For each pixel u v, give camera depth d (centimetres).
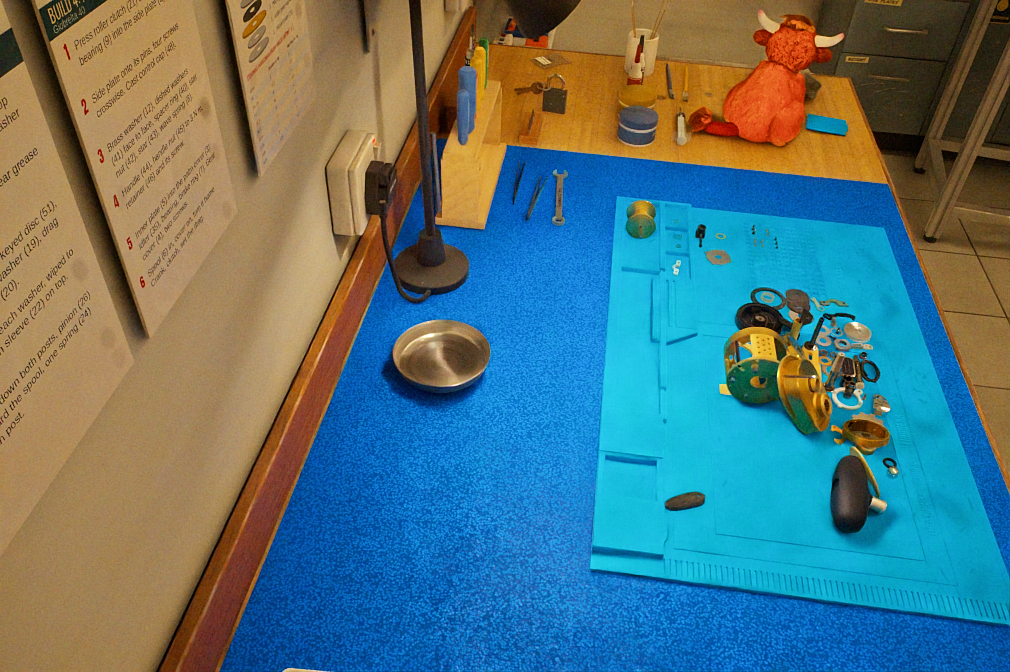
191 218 57.0
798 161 135.3
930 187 287.1
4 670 44.3
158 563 60.4
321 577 74.8
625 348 99.0
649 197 124.8
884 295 108.8
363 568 75.7
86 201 46.7
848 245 117.0
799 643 72.1
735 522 80.8
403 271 106.2
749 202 125.0
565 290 107.2
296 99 74.0
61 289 43.6
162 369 57.7
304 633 70.8
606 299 106.2
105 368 48.6
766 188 128.2
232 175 65.3
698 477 84.8
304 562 75.9
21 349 41.0
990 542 80.4
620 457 85.7
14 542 43.9
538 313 103.6
